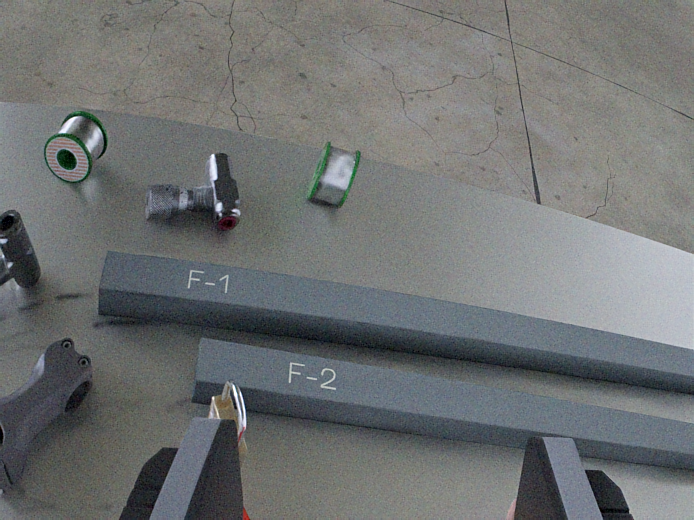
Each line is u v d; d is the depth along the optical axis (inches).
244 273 21.33
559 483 4.05
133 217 20.87
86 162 18.77
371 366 22.95
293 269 24.37
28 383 15.33
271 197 24.97
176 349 20.37
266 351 20.80
